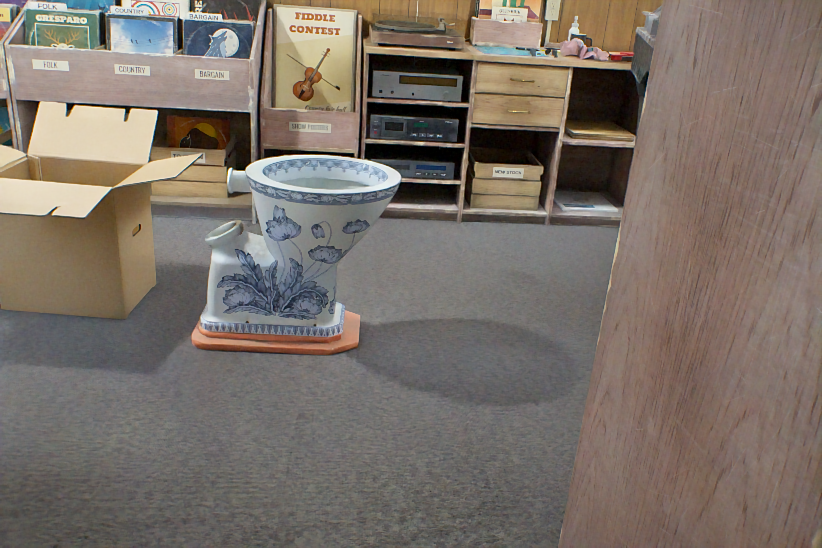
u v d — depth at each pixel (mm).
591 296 3161
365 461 2038
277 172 2539
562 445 2172
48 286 2621
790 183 323
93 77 3318
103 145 2769
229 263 2476
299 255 2439
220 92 3393
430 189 4170
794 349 316
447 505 1900
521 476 2028
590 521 555
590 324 2915
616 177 4263
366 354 2571
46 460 1943
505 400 2370
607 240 3819
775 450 327
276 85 3906
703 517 388
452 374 2492
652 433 453
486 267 3368
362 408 2270
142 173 2582
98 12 3416
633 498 478
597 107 4198
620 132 3906
